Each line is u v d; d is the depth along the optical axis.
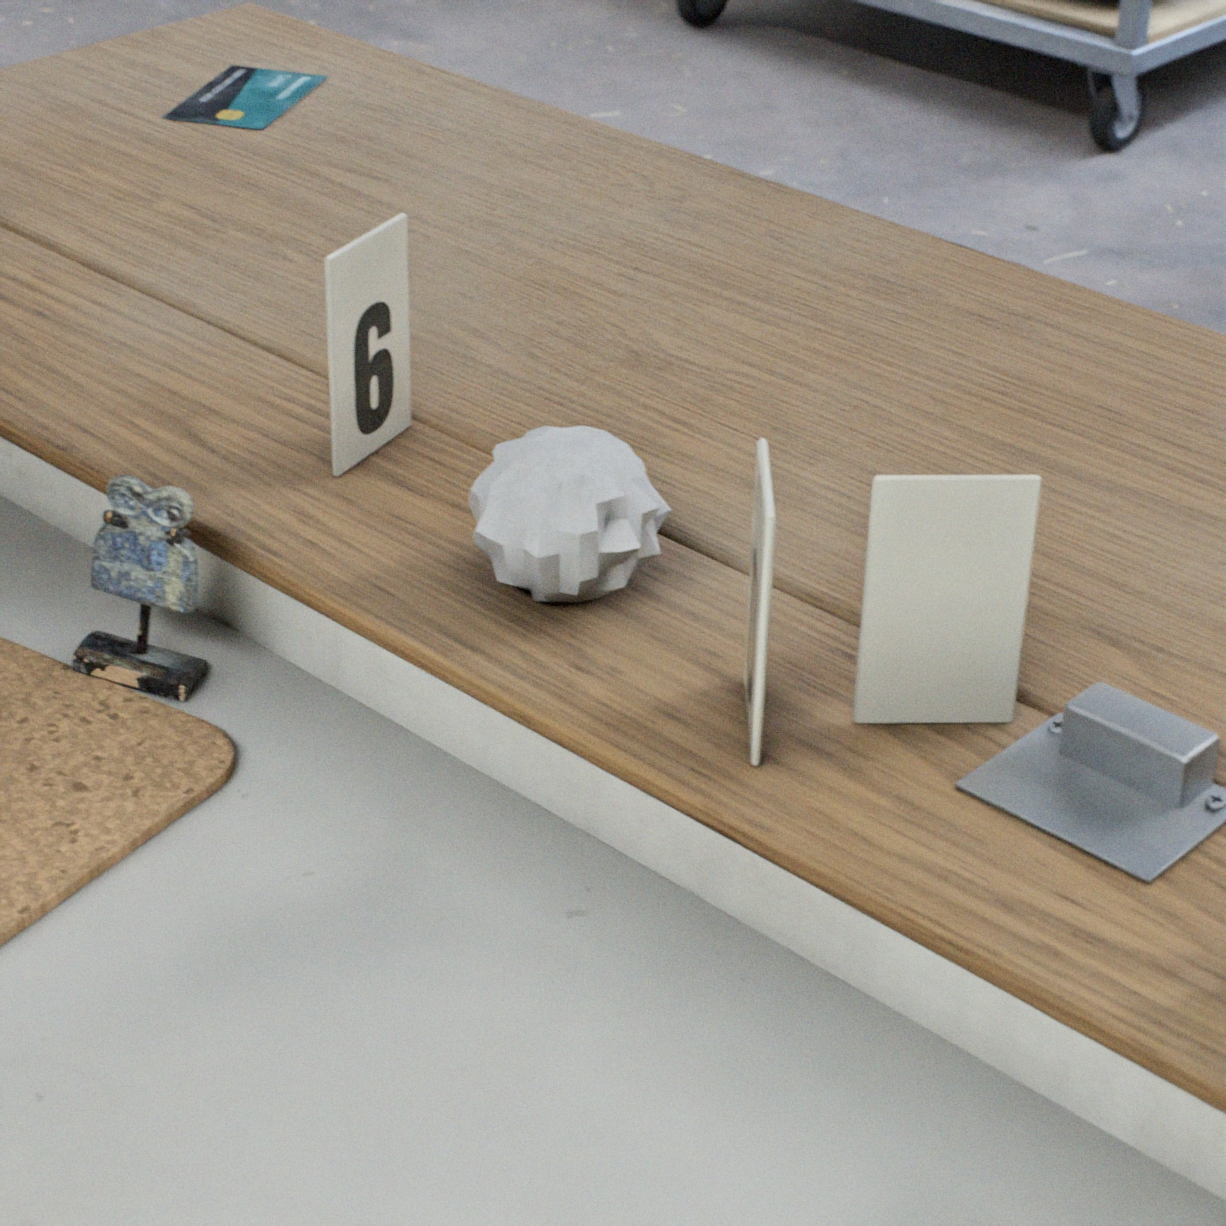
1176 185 3.905
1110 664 0.802
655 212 1.136
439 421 0.948
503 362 0.993
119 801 0.791
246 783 0.809
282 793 0.804
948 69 4.382
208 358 0.991
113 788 0.797
